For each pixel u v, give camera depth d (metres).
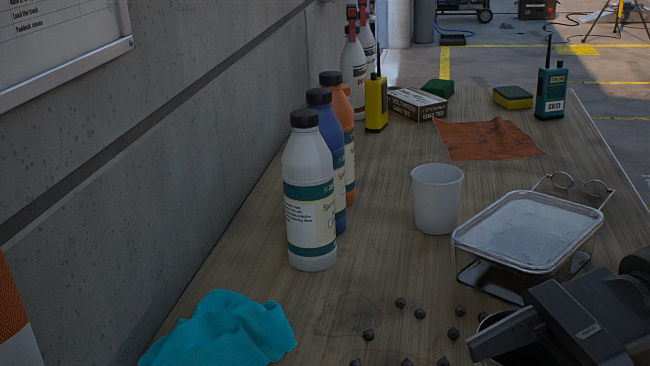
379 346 0.725
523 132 1.345
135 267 0.715
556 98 1.395
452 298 0.805
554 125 1.378
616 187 1.079
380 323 0.764
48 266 0.554
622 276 0.480
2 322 0.417
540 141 1.294
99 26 0.612
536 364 0.627
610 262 0.864
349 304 0.803
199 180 0.898
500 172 1.160
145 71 0.724
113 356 0.672
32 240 0.531
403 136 1.358
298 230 0.852
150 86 0.737
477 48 5.946
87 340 0.620
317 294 0.827
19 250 0.515
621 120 3.933
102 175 0.639
